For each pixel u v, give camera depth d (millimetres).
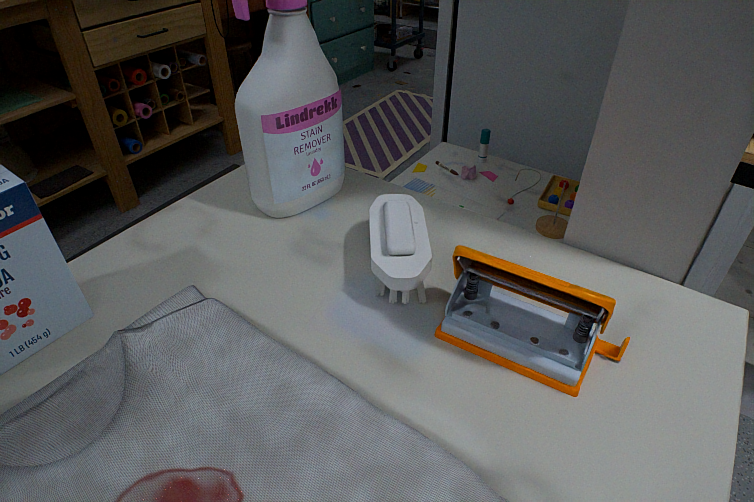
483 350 322
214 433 268
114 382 299
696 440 274
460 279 336
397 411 293
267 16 2958
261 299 369
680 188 346
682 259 373
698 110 313
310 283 383
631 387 305
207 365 304
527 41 1336
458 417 289
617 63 327
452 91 1556
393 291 360
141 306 362
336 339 338
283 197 435
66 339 335
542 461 267
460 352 329
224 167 2373
